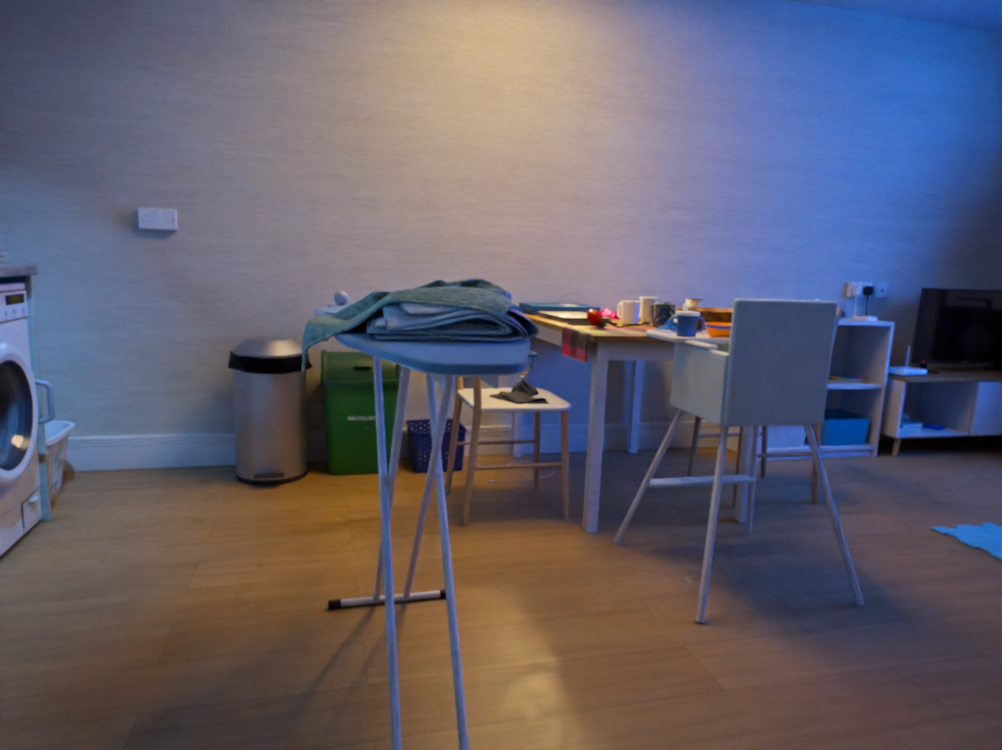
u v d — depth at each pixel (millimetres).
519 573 2175
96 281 2918
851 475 3398
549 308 3170
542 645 1770
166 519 2506
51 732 1395
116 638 1733
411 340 1072
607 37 3306
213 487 2864
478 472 3204
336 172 3091
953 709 1582
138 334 2995
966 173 3991
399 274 3243
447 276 3304
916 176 3906
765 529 2634
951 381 3718
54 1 2713
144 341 3006
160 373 3046
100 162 2846
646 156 3463
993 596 2157
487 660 1694
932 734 1493
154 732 1403
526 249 3384
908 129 3837
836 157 3749
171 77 2860
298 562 2194
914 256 3999
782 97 3603
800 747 1432
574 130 3343
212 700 1507
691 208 3578
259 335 3126
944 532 2656
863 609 2034
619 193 3460
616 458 3532
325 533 2431
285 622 1834
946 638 1892
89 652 1670
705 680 1649
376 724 1448
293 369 2885
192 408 3106
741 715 1525
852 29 3639
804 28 3567
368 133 3098
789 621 1945
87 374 2971
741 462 2681
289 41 2950
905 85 3783
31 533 2345
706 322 2355
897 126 3815
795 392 2008
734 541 2504
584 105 3334
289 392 2891
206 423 3133
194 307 3035
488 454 3501
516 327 1141
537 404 2578
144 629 1778
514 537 2459
